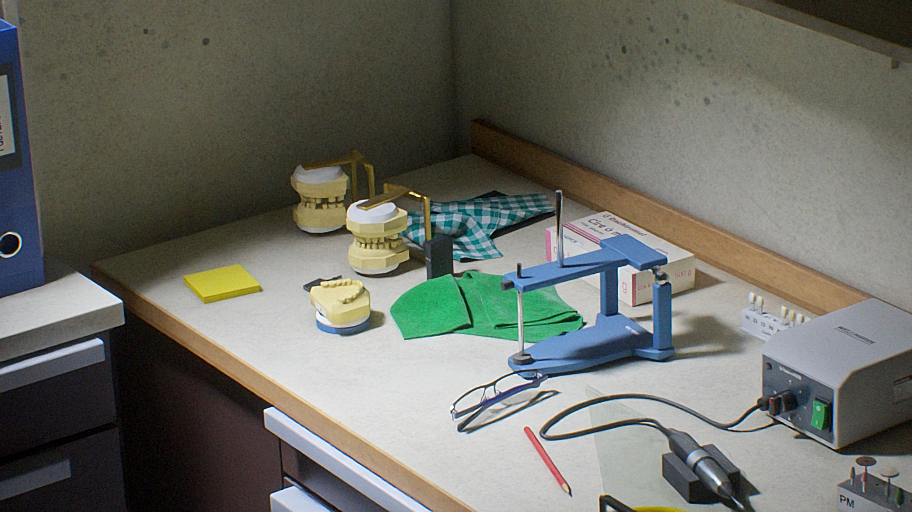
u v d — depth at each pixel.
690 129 3.274
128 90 3.391
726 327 3.114
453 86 3.704
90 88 3.357
